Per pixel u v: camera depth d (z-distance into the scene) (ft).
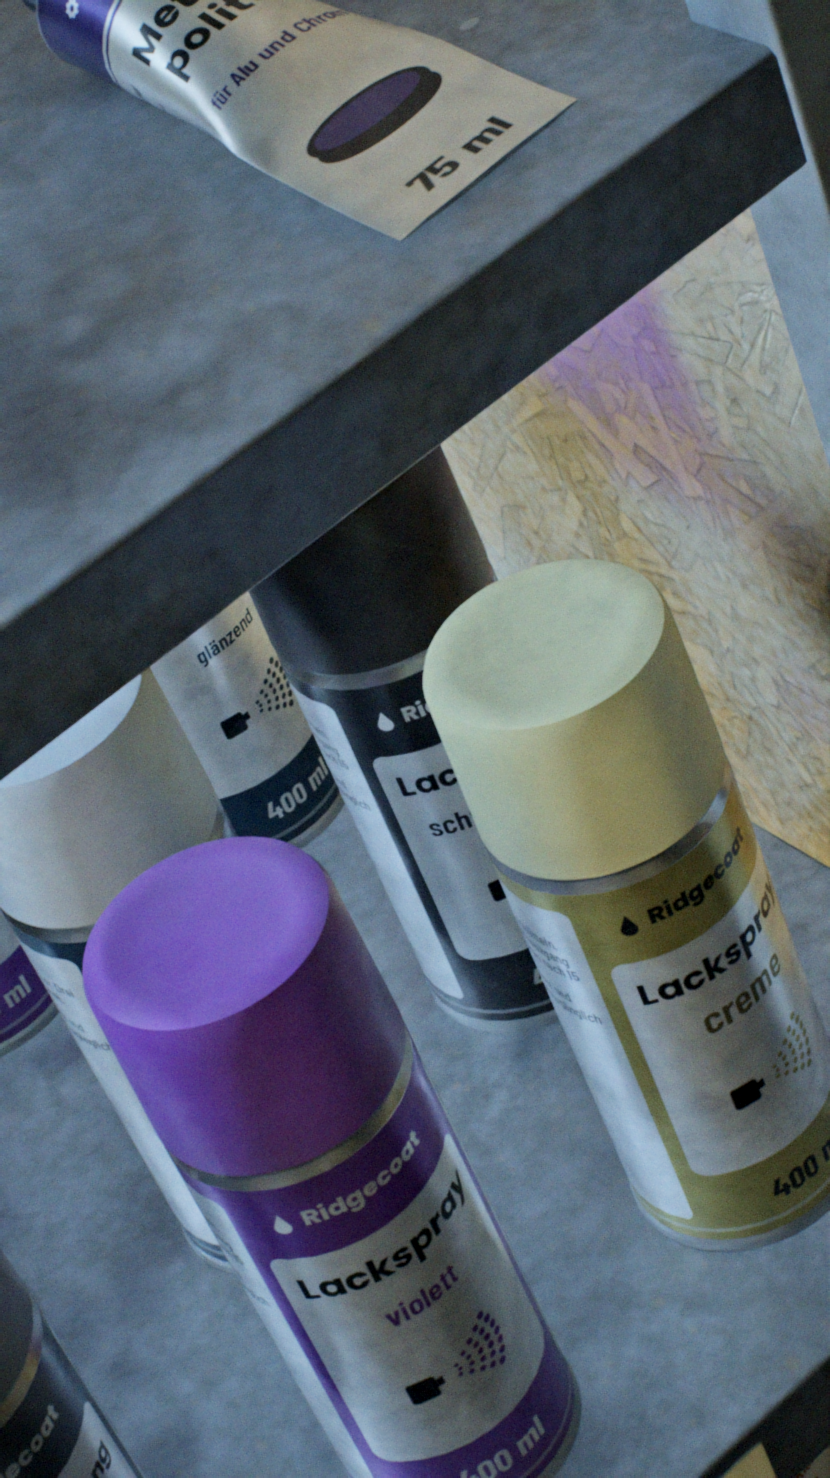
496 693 2.596
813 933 3.202
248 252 2.261
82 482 2.120
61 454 2.152
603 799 2.598
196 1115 2.496
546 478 3.412
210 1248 3.115
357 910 3.439
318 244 2.238
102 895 2.788
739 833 2.716
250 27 2.353
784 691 3.278
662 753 2.602
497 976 3.186
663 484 3.200
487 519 3.607
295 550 2.149
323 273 2.209
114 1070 2.949
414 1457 2.759
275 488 2.120
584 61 2.300
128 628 2.092
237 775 3.460
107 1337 3.118
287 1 2.372
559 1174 3.083
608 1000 2.750
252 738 3.442
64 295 2.299
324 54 2.337
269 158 2.288
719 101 2.220
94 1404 2.587
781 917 2.812
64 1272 3.198
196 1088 2.473
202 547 2.103
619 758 2.580
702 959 2.723
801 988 2.848
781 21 2.217
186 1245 3.172
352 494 2.159
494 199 2.207
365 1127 2.543
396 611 2.900
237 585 2.131
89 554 2.060
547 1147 3.112
